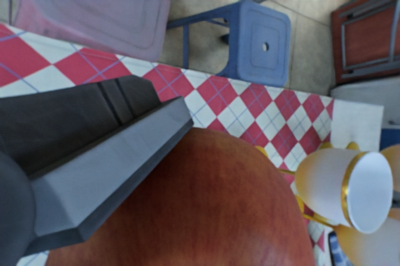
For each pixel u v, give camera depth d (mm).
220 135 59
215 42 1286
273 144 514
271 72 892
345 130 675
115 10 576
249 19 812
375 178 365
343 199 300
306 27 1703
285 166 542
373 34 1730
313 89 1815
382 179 359
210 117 415
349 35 1804
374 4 1641
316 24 1760
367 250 405
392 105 1636
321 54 1830
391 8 1658
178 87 376
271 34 876
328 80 1912
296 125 553
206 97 407
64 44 290
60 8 521
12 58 269
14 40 269
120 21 584
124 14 588
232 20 804
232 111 442
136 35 606
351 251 425
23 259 289
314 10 1731
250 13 812
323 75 1869
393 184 490
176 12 1149
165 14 643
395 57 1669
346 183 299
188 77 385
